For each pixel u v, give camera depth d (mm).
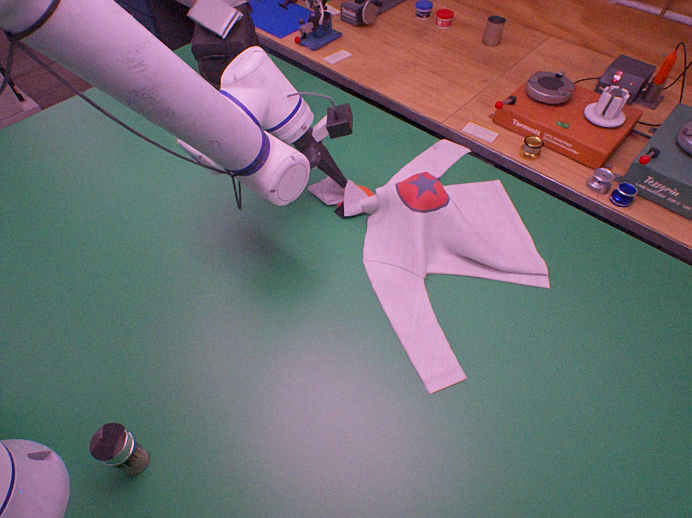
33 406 780
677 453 735
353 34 1598
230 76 811
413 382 808
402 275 937
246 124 669
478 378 812
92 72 466
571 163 1179
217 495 696
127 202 1081
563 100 1212
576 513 682
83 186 1114
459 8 1723
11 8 375
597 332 870
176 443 743
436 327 870
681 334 867
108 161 1171
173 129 584
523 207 1073
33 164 1163
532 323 881
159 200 1085
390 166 1161
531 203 1081
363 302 910
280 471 717
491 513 682
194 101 565
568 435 752
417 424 763
